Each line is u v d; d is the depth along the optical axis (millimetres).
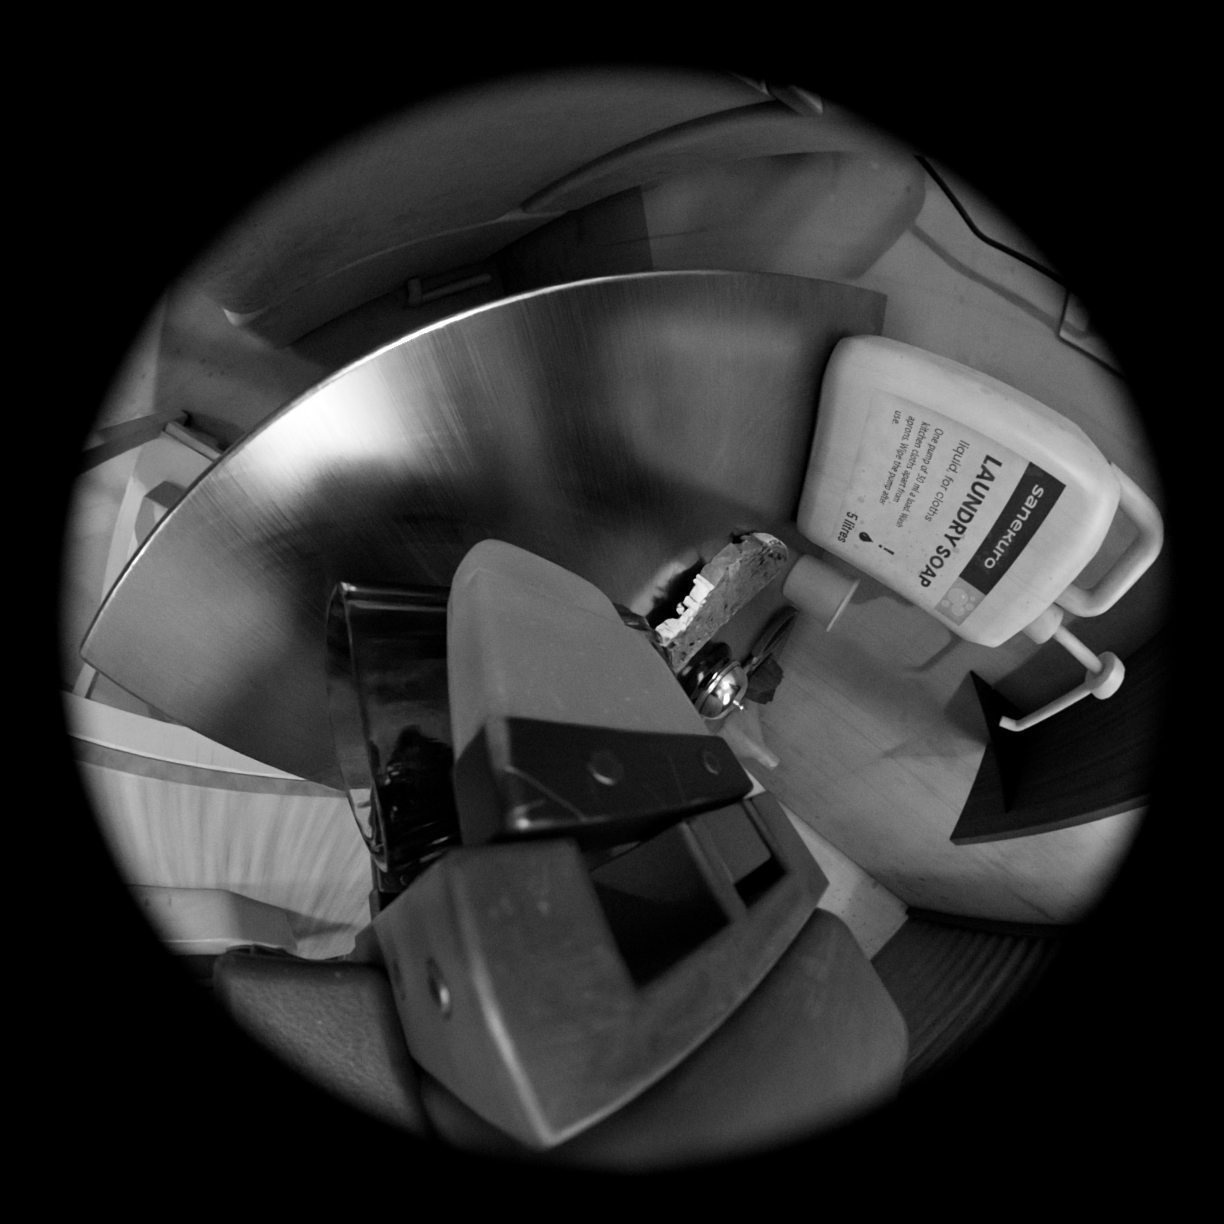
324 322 349
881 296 168
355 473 60
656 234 291
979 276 98
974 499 132
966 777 437
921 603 209
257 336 204
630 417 105
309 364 408
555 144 97
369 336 460
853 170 95
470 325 57
